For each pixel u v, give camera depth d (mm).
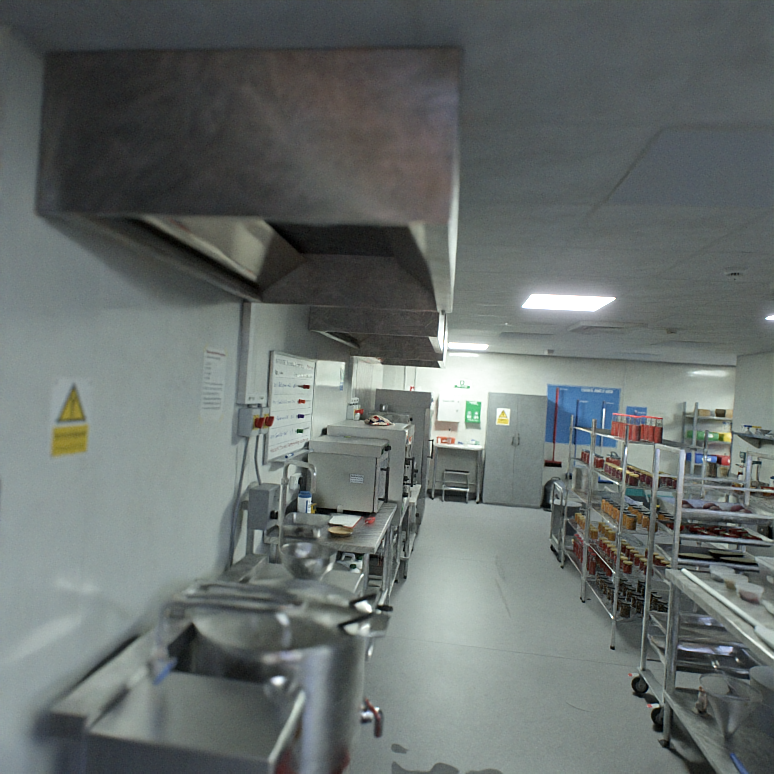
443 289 1860
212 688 1442
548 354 8062
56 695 1436
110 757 1230
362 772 2483
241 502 2650
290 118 1176
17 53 1180
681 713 2650
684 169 1642
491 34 1095
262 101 1184
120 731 1246
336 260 2435
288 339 3222
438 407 9154
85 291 1445
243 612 1411
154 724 1278
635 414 8898
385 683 3244
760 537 3072
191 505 2129
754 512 3146
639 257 2679
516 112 1389
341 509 3624
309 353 3707
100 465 1555
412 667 3451
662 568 3294
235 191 1191
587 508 4812
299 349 3463
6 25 1163
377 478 3602
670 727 2815
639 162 1612
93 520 1540
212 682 1470
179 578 2071
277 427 3066
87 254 1443
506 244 2605
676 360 8443
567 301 3968
